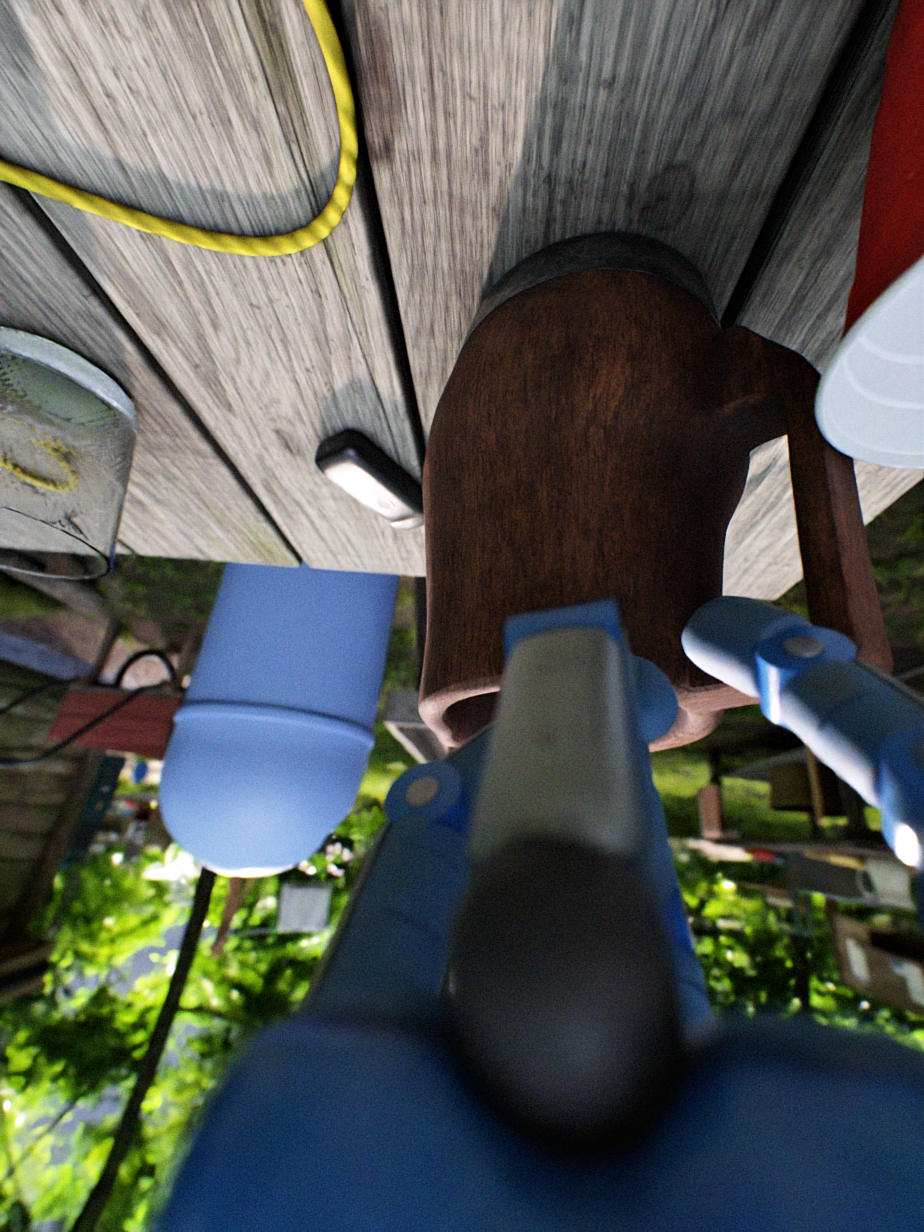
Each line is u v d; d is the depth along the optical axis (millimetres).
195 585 2564
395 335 278
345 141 201
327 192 221
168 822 1253
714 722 189
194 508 442
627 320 190
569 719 62
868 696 105
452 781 117
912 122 140
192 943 11298
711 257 226
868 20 183
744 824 8933
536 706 66
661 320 192
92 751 5001
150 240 249
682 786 6702
